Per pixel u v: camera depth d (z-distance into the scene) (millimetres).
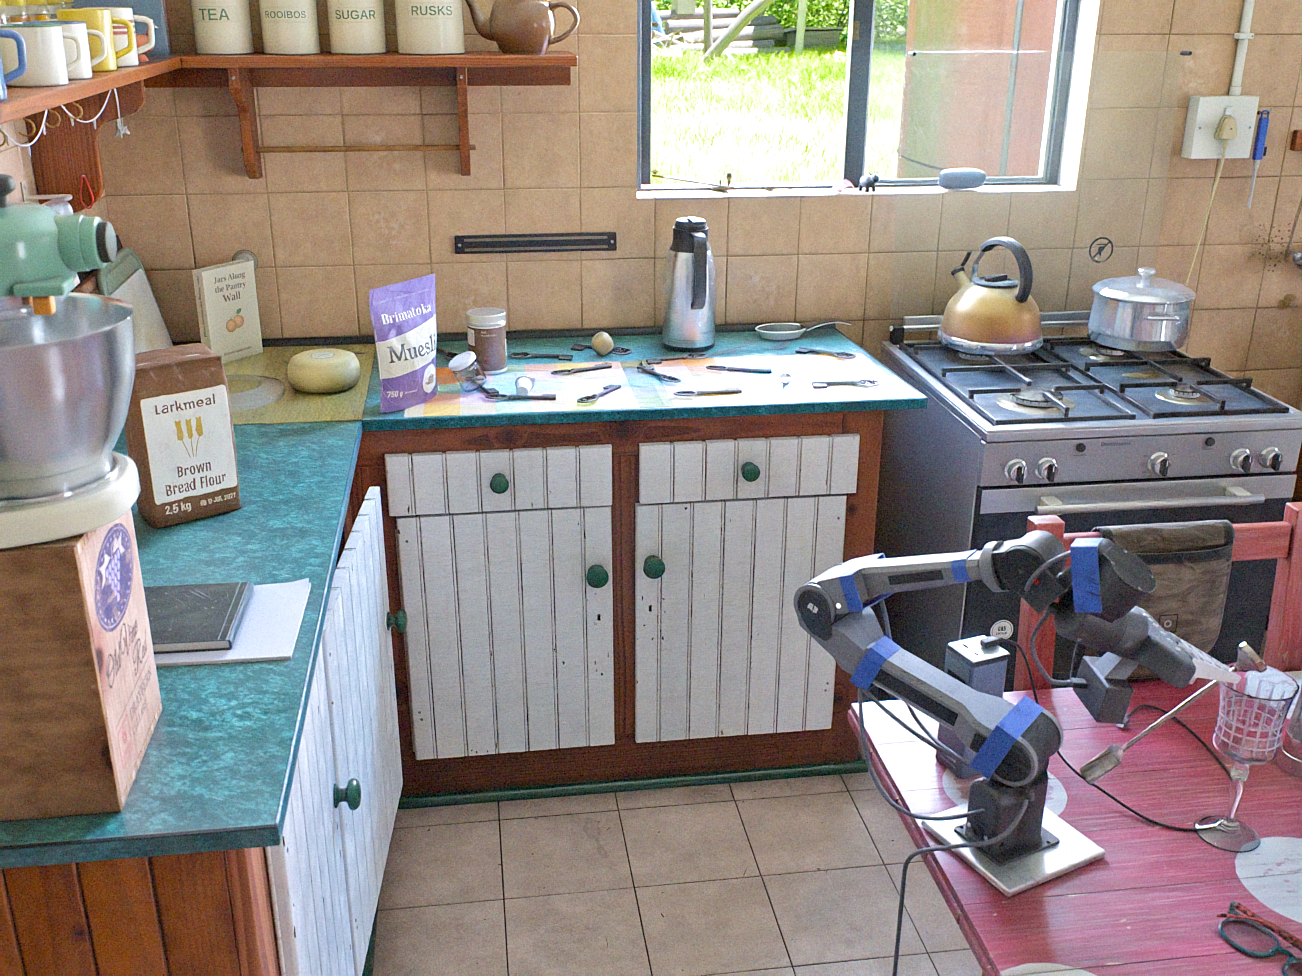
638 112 2990
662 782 2874
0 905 1283
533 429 2543
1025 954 1338
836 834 2723
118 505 1240
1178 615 1829
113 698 1287
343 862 1958
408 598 2615
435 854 2654
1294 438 2598
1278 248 3234
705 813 2790
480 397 2594
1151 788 1616
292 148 2754
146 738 1404
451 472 2529
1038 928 1375
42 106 1678
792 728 2864
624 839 2707
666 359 2847
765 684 2812
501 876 2591
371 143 2831
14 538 1178
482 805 2813
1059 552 1387
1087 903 1413
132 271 2718
